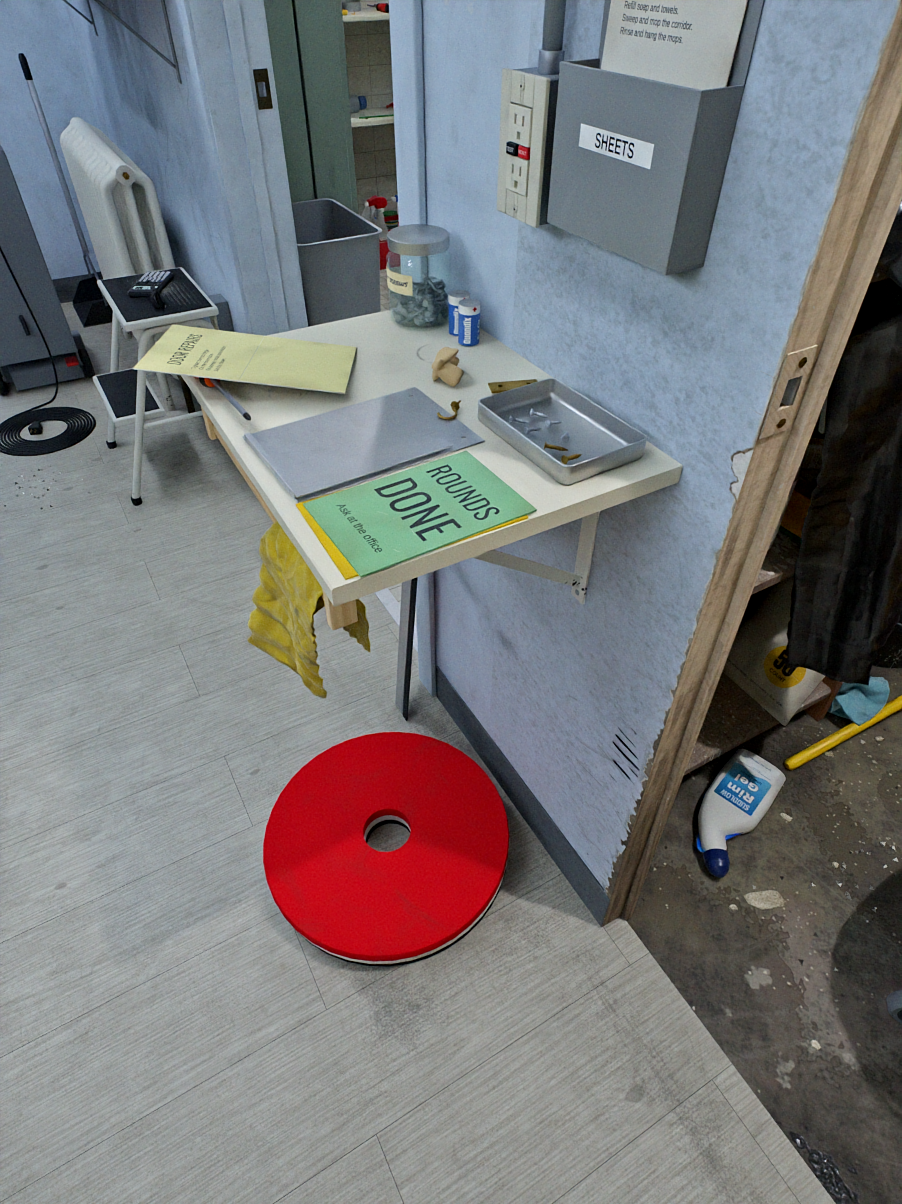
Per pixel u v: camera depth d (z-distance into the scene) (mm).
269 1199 975
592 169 617
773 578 1056
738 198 553
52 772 1459
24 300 2382
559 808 1228
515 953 1202
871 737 1523
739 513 664
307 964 1190
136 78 2121
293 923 1172
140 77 2075
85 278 3233
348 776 1371
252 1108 1048
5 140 2842
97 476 2238
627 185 589
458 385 817
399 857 1252
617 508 810
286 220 1814
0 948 1211
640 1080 1073
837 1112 1047
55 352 2560
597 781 1073
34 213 3015
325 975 1178
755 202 542
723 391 626
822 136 485
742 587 737
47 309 2471
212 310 1923
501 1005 1145
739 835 1359
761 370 582
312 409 776
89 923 1240
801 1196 980
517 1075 1077
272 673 1650
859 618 1035
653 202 572
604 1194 979
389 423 751
